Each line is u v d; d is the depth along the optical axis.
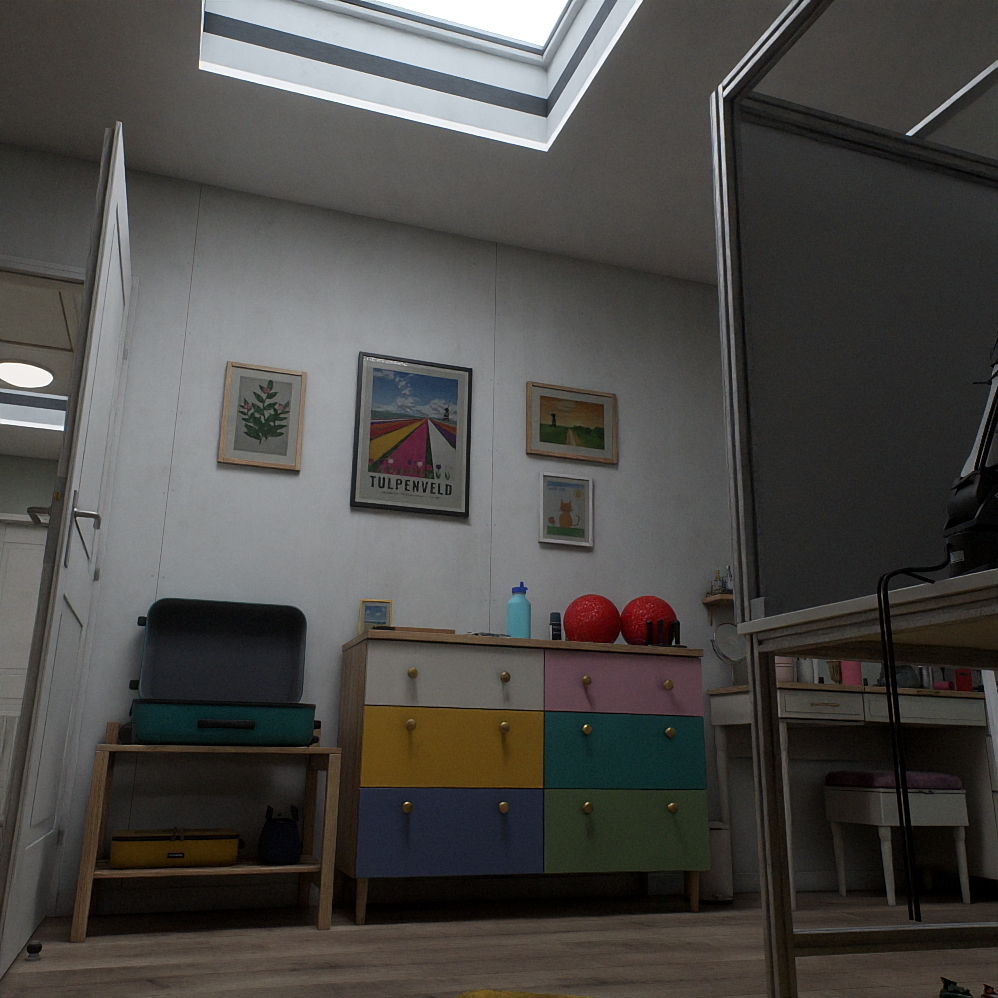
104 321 2.679
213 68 3.085
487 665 3.085
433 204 3.778
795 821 3.834
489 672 3.081
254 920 2.872
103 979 2.107
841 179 2.015
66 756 2.934
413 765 2.928
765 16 2.820
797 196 1.958
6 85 3.169
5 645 6.817
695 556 3.986
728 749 3.779
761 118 1.955
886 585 1.226
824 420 1.839
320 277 3.737
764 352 1.828
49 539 2.289
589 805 3.049
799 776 3.890
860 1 2.764
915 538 1.846
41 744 2.282
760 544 1.667
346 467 3.580
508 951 2.452
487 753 3.013
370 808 2.855
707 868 3.163
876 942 1.558
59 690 2.552
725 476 4.135
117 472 3.304
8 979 2.108
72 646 2.758
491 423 3.826
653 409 4.099
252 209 3.713
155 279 3.517
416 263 3.893
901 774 1.166
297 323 3.658
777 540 1.731
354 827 2.873
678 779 3.207
